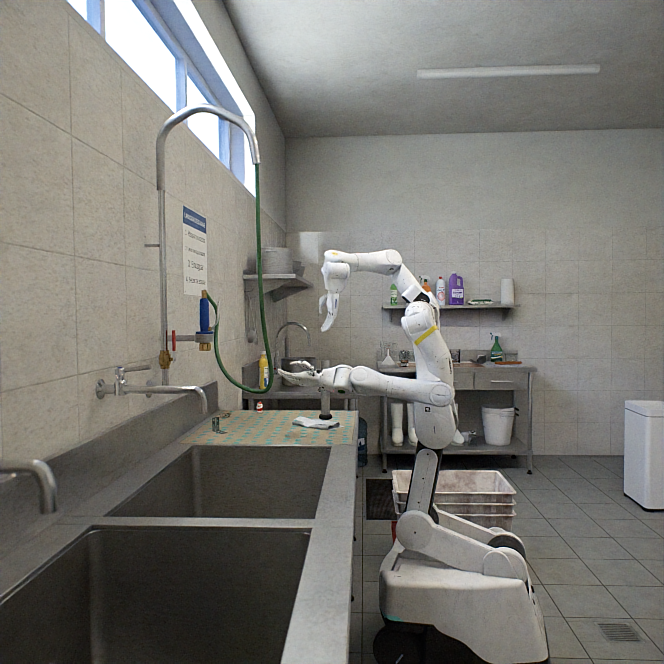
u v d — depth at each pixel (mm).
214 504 2014
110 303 1604
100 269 1545
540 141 5113
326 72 3810
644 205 5084
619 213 5099
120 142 1677
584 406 5183
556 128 5035
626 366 5147
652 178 5071
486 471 3148
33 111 1235
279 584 1244
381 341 5263
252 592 1248
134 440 1721
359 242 5239
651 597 2666
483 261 5182
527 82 4008
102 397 1541
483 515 2775
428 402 1986
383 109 4521
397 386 2021
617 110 4591
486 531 2288
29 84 1221
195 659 1259
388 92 4169
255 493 2005
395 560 2371
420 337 1988
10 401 1148
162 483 1705
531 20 3148
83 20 1463
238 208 3261
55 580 1113
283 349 5048
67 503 1331
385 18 3112
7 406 1138
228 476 2009
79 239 1431
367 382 2039
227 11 3025
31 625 1031
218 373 2789
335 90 4123
